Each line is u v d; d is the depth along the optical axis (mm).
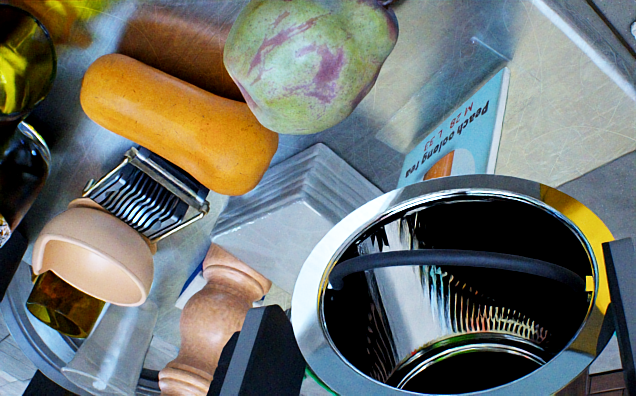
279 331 162
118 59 392
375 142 416
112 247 561
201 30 377
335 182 429
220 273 530
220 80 408
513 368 221
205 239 588
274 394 152
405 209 195
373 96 383
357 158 434
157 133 390
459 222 200
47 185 597
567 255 179
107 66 387
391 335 218
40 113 498
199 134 386
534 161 388
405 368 230
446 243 205
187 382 473
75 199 598
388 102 384
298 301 173
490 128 308
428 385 224
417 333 225
